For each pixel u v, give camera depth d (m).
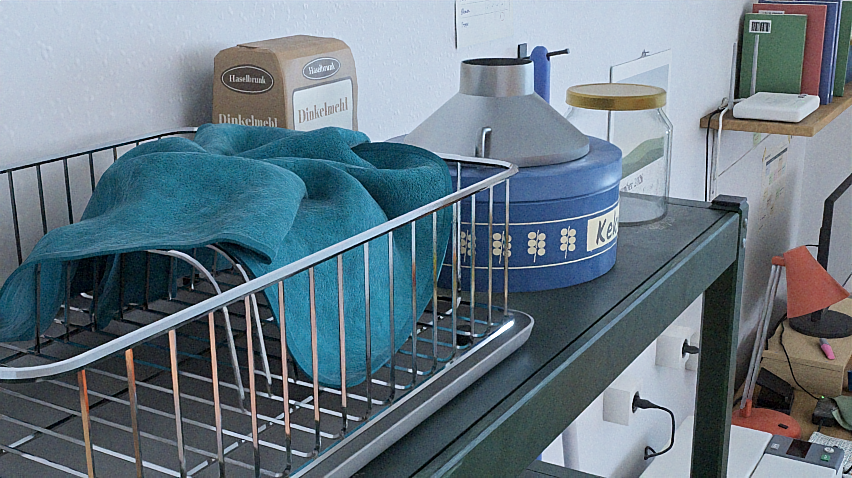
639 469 2.084
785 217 3.015
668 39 1.872
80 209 0.759
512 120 0.747
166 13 0.806
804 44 2.223
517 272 0.728
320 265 0.565
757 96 2.181
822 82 2.246
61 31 0.723
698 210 0.945
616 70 1.653
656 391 2.112
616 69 1.652
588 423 1.782
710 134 2.199
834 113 2.184
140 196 0.560
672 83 1.927
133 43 0.781
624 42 1.681
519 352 0.629
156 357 0.622
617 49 1.658
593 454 1.827
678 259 0.805
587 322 0.677
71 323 0.635
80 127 0.748
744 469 1.889
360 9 1.030
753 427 2.344
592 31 1.557
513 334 0.651
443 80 1.191
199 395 0.570
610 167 0.747
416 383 0.583
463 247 0.727
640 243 0.847
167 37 0.810
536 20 1.384
